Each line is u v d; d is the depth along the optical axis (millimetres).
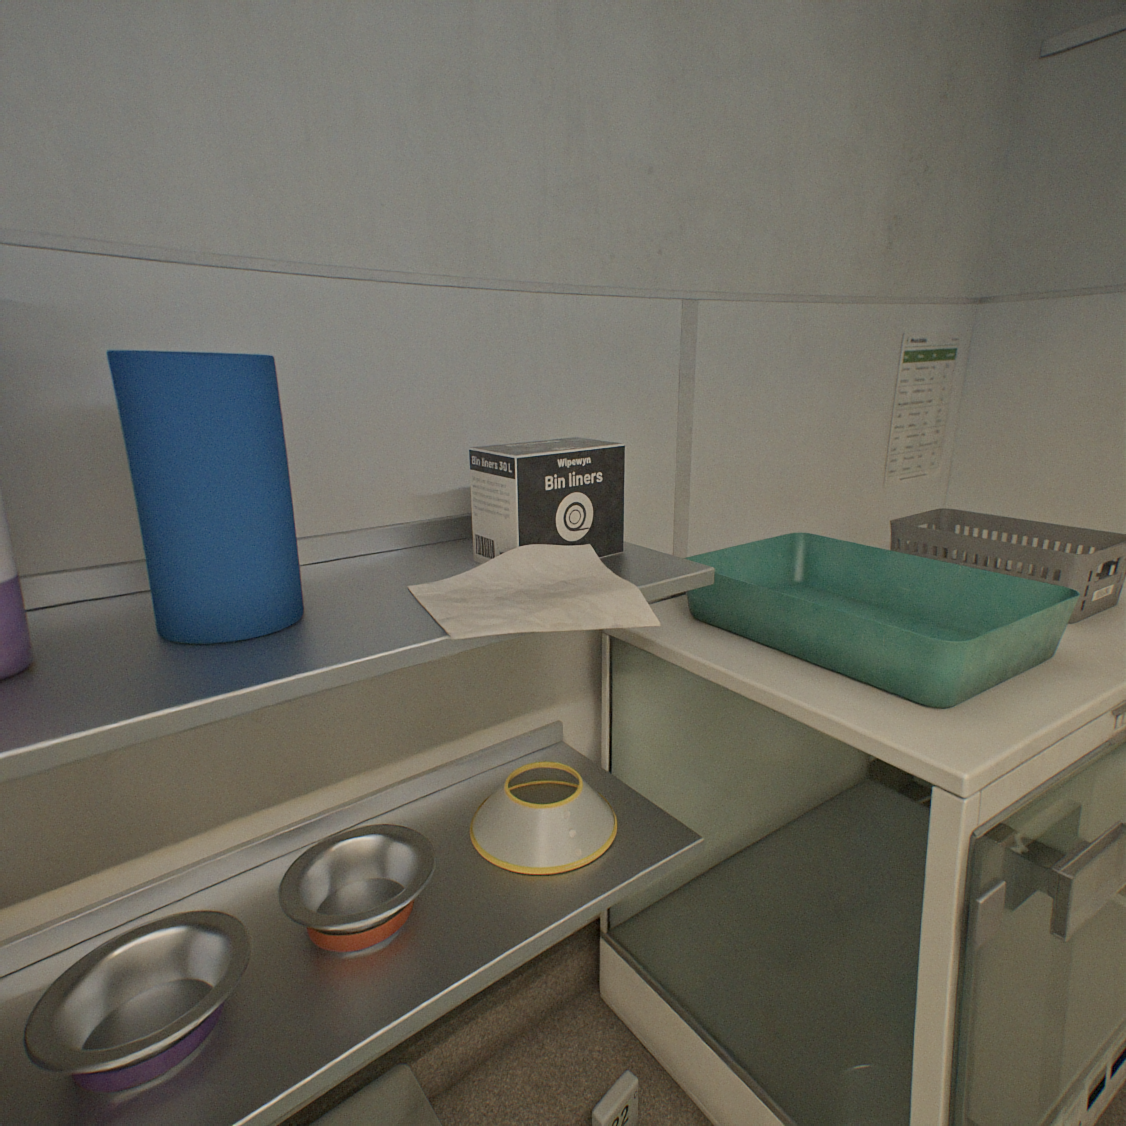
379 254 846
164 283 735
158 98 711
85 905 811
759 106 1143
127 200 710
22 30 658
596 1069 1164
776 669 929
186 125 726
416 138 848
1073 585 1074
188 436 589
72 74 677
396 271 859
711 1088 1084
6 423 690
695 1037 1093
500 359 960
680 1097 1128
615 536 888
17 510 706
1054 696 873
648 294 1084
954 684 820
